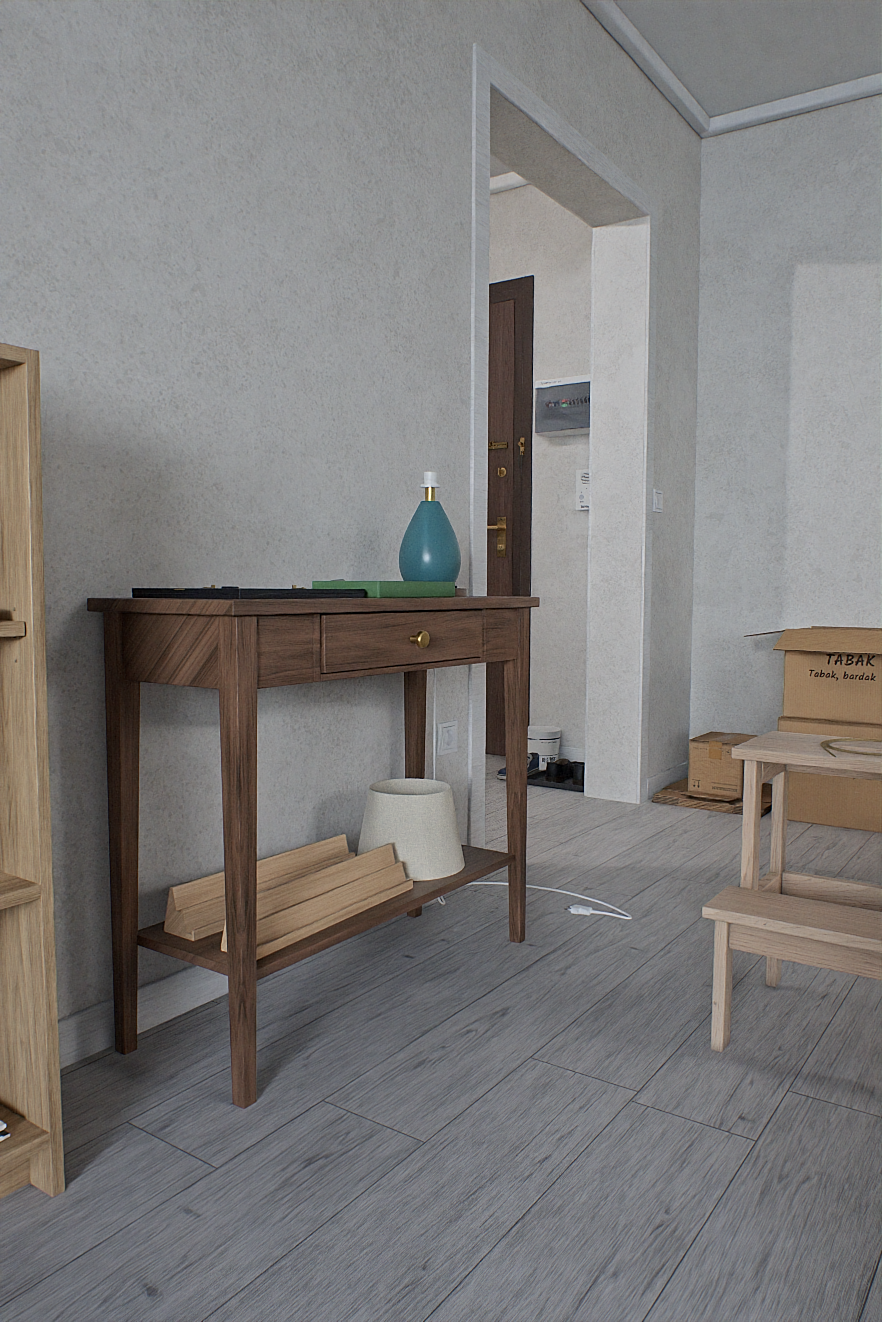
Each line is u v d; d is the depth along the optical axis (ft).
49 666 4.851
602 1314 3.290
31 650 3.735
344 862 5.656
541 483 13.703
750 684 12.169
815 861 8.886
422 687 7.190
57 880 4.944
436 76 7.338
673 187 11.376
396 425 7.136
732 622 12.253
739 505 12.109
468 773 8.178
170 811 5.542
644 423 10.941
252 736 4.537
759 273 11.784
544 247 13.443
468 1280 3.456
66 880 4.989
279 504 6.162
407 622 5.515
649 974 6.266
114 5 4.954
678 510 11.963
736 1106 4.648
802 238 11.467
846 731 10.059
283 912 5.089
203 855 5.766
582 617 13.462
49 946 3.847
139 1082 4.844
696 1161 4.195
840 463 11.388
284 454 6.177
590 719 11.561
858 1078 4.911
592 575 11.430
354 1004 5.793
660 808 11.035
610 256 11.047
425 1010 5.717
